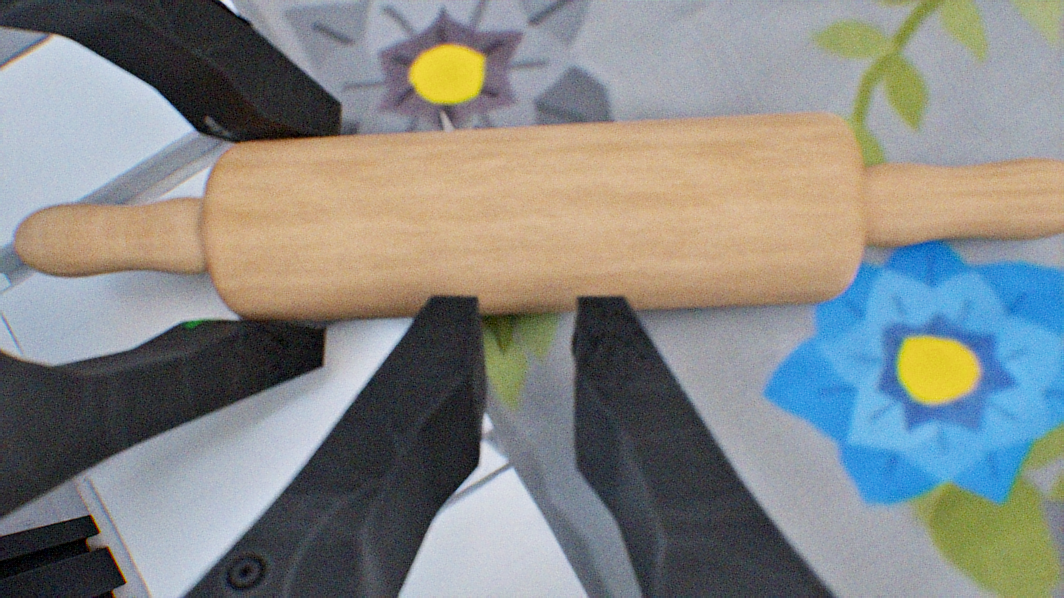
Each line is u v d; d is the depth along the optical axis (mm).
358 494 125
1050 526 197
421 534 145
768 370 205
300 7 225
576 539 205
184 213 190
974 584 197
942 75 210
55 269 195
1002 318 201
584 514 206
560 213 171
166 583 213
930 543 198
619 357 143
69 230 192
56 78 229
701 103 207
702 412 205
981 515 198
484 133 183
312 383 215
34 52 230
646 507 124
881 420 198
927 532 197
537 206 171
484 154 176
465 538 208
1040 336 196
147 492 215
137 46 168
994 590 197
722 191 169
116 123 226
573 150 175
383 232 174
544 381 209
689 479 124
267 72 179
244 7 226
